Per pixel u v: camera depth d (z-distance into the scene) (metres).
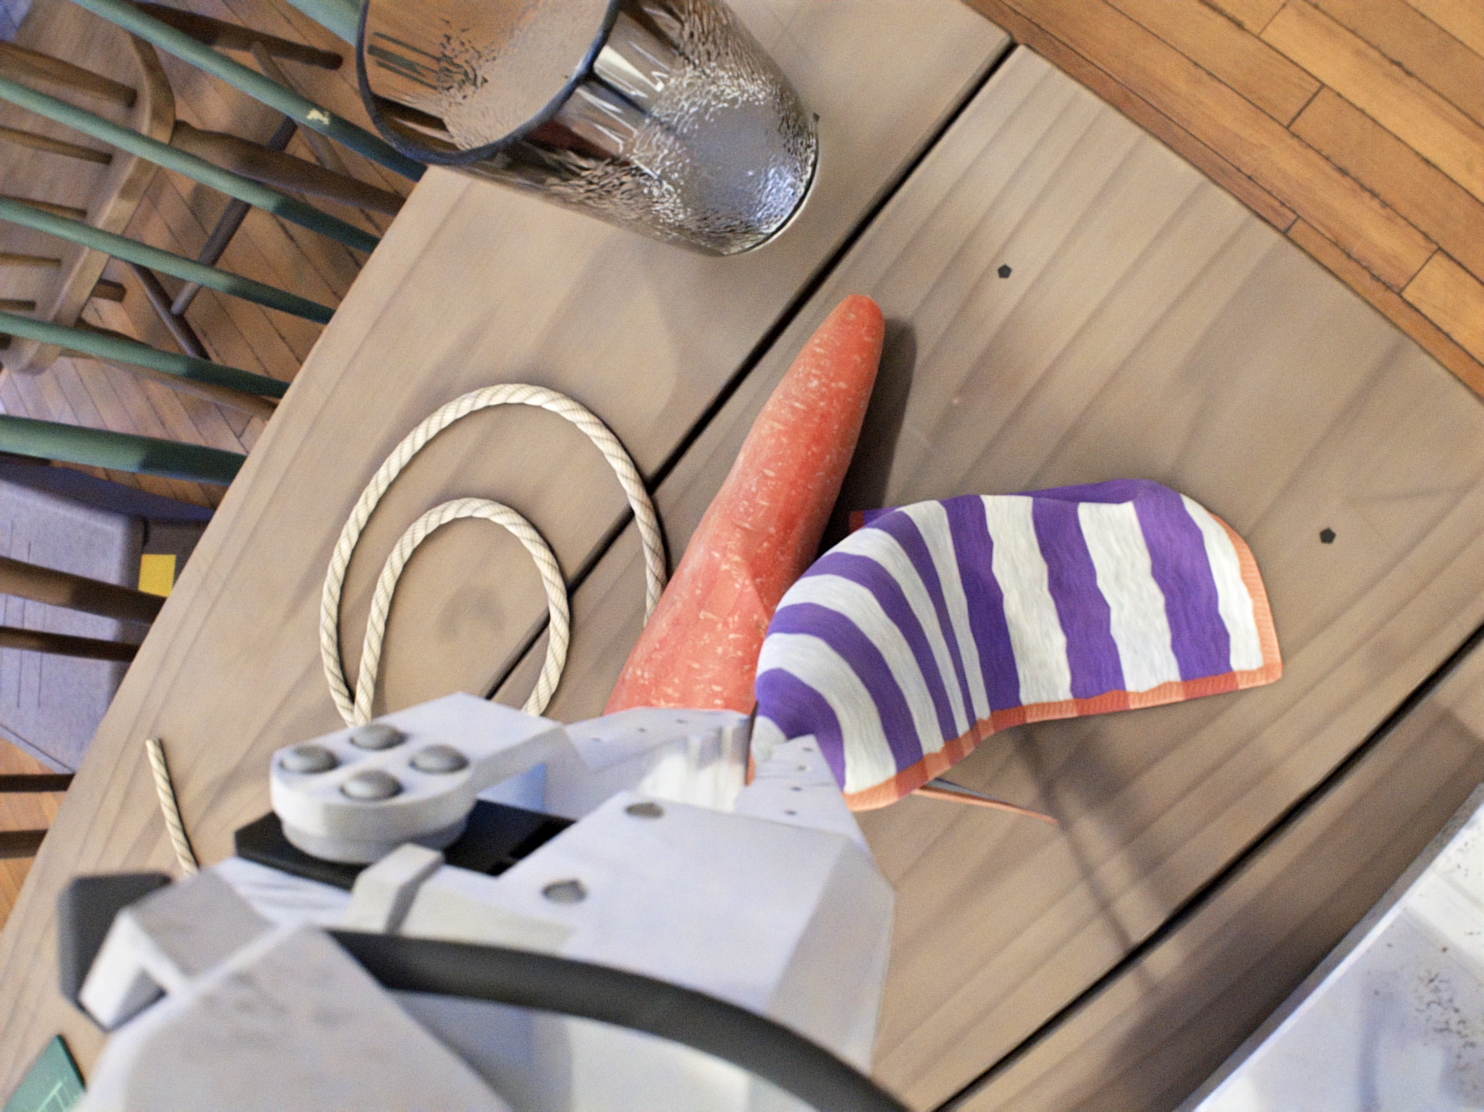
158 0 1.709
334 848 0.104
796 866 0.107
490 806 0.123
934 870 0.291
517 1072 0.085
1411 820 0.237
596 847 0.107
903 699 0.206
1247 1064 0.236
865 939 0.102
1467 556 0.234
